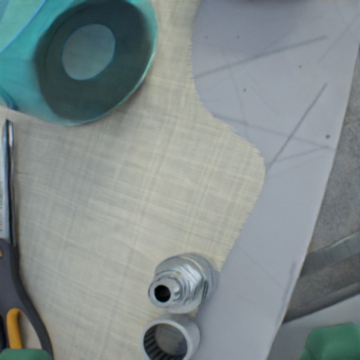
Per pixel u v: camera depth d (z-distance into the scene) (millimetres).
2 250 266
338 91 226
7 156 278
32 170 281
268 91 238
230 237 237
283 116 235
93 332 257
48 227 273
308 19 234
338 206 910
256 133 239
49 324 268
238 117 242
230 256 237
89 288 260
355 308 291
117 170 261
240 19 247
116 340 252
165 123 254
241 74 244
